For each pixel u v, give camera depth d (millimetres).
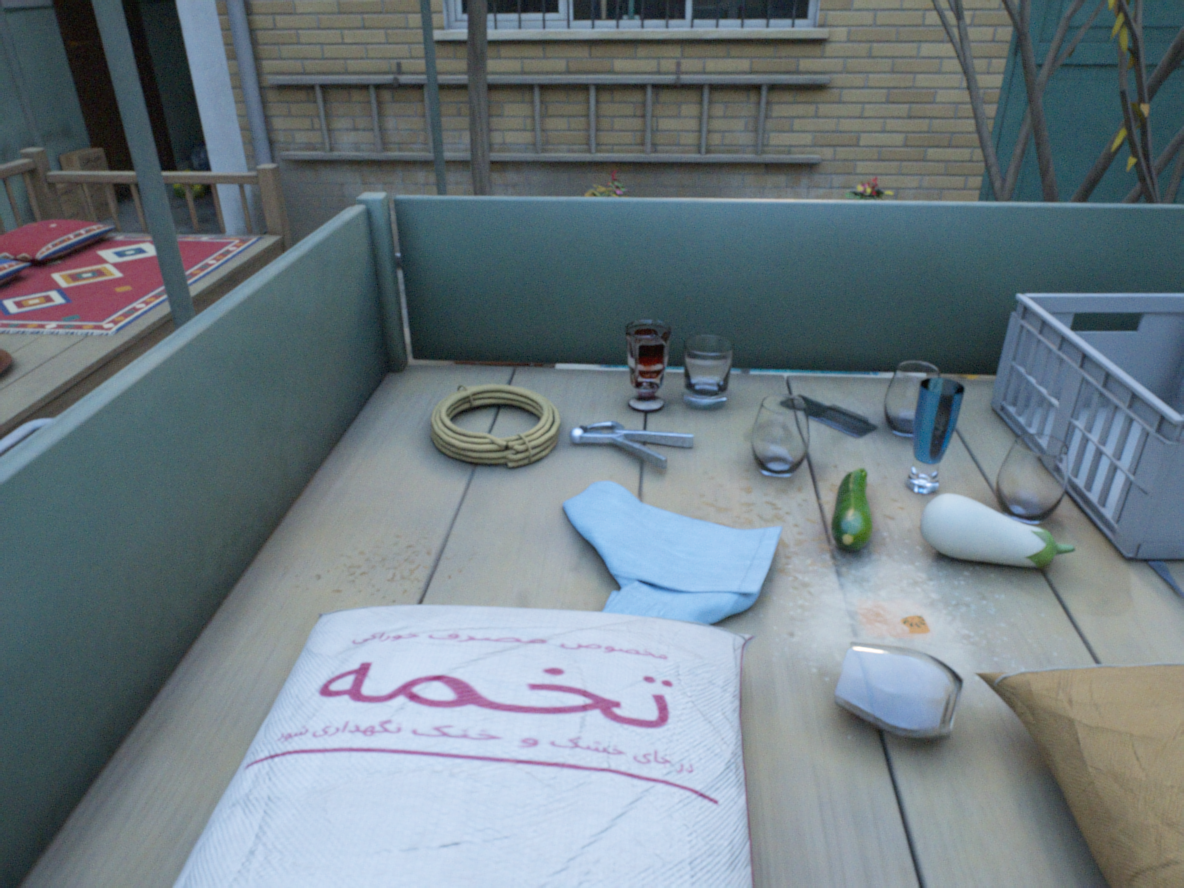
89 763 781
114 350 2485
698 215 1466
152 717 865
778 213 1453
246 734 844
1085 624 974
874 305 1515
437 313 1594
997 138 4270
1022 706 775
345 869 546
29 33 5199
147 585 862
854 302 1515
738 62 4208
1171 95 4116
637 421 1426
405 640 753
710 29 4112
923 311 1512
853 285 1501
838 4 4050
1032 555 1037
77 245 3304
